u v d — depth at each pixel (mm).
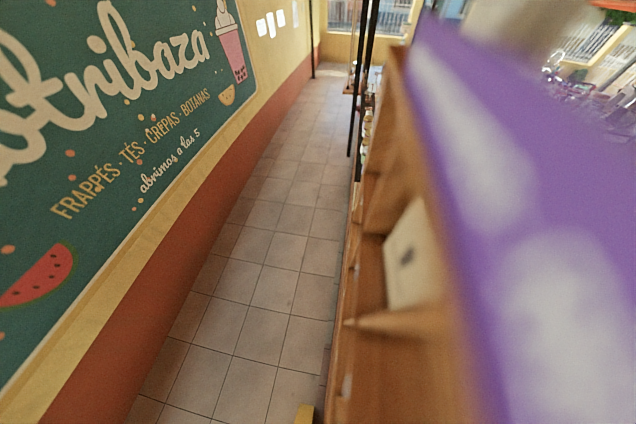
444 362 86
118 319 1027
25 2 560
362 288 484
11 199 602
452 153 123
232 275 1743
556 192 54
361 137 1199
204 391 1203
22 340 648
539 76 63
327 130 3275
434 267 115
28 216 649
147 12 960
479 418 64
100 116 845
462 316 88
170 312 1423
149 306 1233
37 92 629
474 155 100
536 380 50
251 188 2429
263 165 2702
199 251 1724
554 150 56
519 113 71
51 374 736
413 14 4528
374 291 479
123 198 1010
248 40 1978
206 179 1715
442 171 135
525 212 65
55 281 743
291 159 2786
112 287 987
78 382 836
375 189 698
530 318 56
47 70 645
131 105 979
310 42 4192
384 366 378
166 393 1181
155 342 1293
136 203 1089
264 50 2361
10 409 616
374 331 422
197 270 1716
